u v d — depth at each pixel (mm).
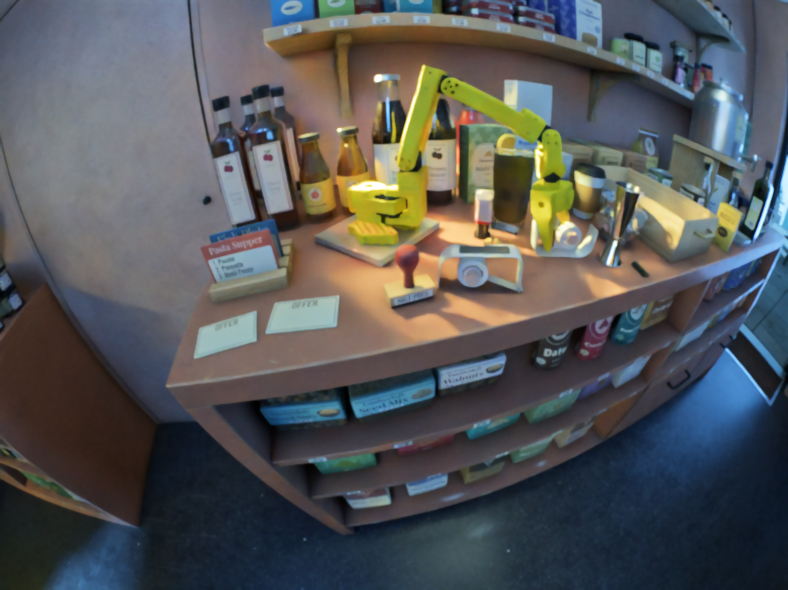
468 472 803
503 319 325
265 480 447
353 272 414
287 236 523
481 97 292
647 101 728
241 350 308
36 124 302
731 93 324
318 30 363
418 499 843
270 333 327
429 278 361
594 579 603
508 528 841
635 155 638
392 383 444
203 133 575
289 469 496
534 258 419
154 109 485
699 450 853
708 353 835
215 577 654
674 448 912
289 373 291
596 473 939
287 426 459
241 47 473
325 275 413
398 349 304
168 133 539
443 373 464
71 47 239
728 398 996
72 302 680
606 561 644
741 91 665
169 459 1034
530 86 455
